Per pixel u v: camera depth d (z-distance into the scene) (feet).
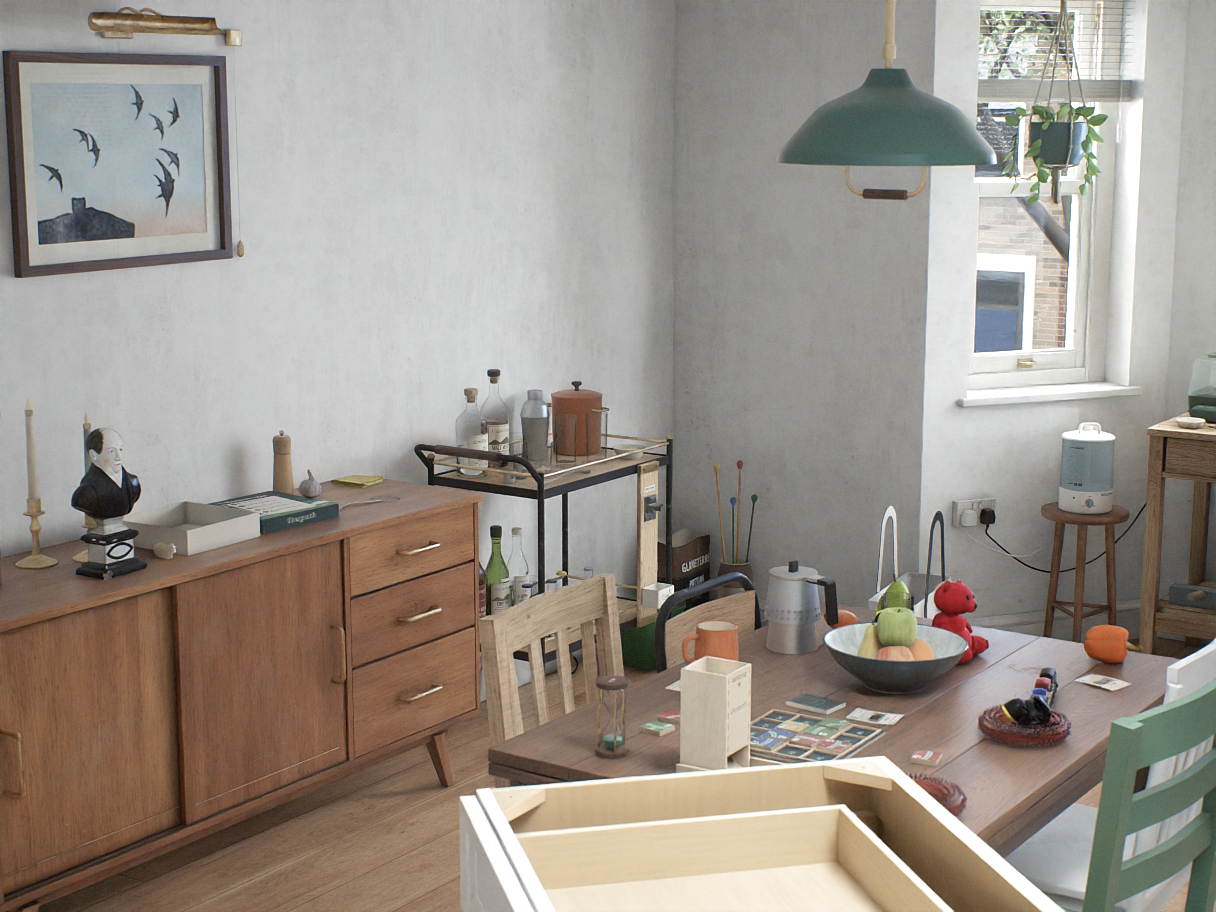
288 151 16.671
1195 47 20.892
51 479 14.921
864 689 11.997
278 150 16.571
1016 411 20.916
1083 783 11.449
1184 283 21.346
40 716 13.305
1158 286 21.354
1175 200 21.245
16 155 14.230
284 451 16.571
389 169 17.774
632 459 19.229
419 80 17.989
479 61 18.686
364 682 15.957
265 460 16.836
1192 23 20.871
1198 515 21.405
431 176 18.276
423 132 18.114
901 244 20.316
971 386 21.139
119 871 14.183
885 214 20.367
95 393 15.191
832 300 20.871
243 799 14.946
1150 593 20.226
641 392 21.662
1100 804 9.293
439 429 18.772
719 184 21.440
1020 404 20.920
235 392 16.450
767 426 21.565
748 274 21.407
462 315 18.881
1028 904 7.760
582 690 20.077
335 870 15.406
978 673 12.334
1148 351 21.453
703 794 9.192
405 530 16.188
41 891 13.351
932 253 20.176
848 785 9.364
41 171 14.512
